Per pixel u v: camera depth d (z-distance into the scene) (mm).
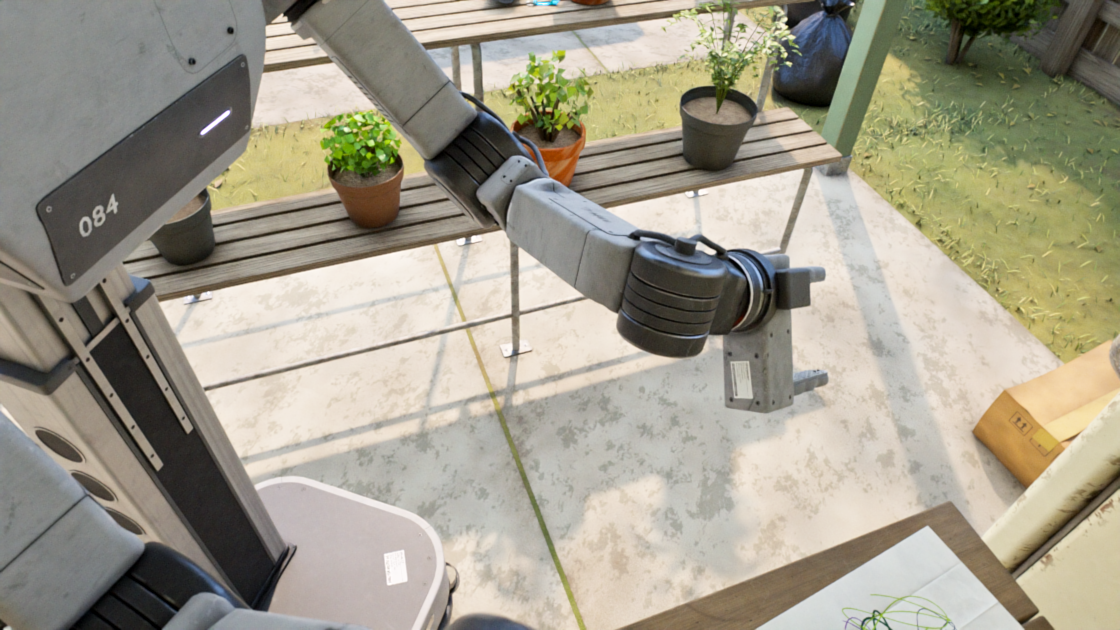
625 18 1662
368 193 1490
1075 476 818
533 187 652
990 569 641
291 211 1626
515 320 1861
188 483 939
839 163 2566
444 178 703
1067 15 3089
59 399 707
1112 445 766
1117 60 3044
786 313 594
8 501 340
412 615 1186
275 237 1554
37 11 390
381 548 1268
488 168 705
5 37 376
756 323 568
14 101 391
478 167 703
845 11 3372
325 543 1271
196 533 981
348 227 1584
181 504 935
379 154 1453
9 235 408
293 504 1323
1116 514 778
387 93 662
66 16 408
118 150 467
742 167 1797
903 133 2816
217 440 980
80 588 362
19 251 419
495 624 182
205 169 579
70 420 728
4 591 335
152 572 379
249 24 559
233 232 1562
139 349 793
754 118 1685
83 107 435
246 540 1112
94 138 448
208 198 1438
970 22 3124
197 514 973
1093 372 1709
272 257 1507
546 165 1610
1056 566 870
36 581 347
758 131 1921
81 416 739
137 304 777
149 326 805
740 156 1832
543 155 1581
